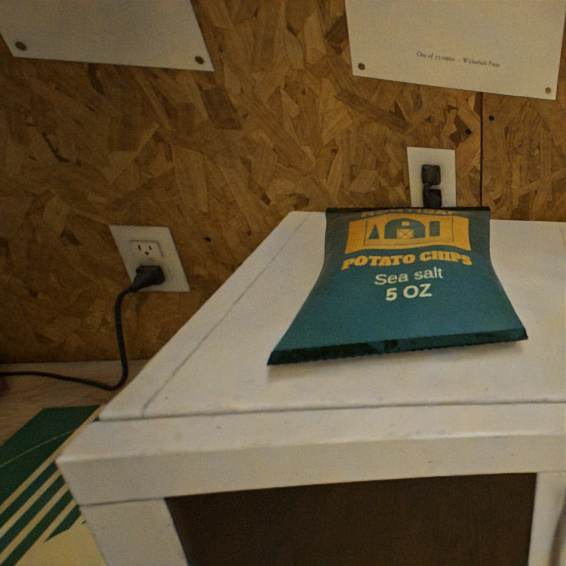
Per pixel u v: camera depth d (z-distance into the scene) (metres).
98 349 0.867
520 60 0.701
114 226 0.767
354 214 0.556
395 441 0.349
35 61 0.663
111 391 0.818
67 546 0.620
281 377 0.386
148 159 0.727
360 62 0.685
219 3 0.645
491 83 0.712
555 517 0.407
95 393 0.814
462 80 0.706
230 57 0.673
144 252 0.786
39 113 0.691
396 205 0.789
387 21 0.665
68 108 0.690
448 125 0.736
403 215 0.530
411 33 0.673
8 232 0.762
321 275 0.448
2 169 0.721
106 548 0.366
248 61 0.676
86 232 0.770
